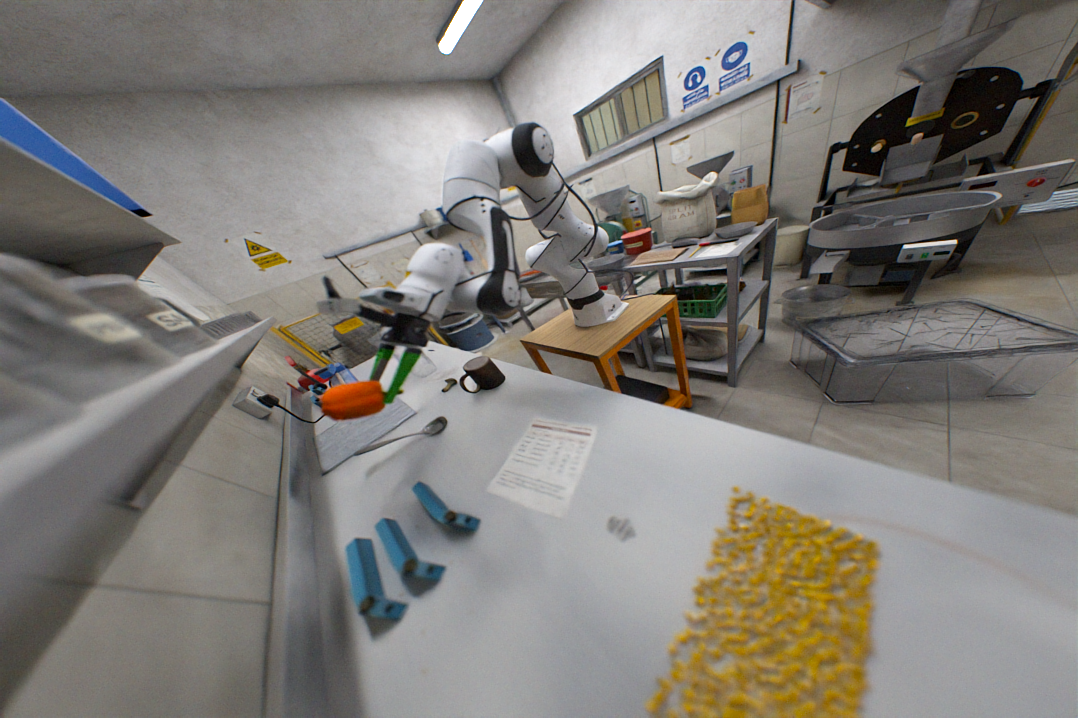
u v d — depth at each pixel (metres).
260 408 0.767
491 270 0.478
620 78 2.321
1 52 1.221
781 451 0.349
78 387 0.234
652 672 0.229
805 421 1.117
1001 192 1.306
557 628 0.272
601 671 0.238
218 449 0.535
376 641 0.312
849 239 1.388
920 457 0.890
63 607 0.225
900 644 0.203
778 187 2.238
